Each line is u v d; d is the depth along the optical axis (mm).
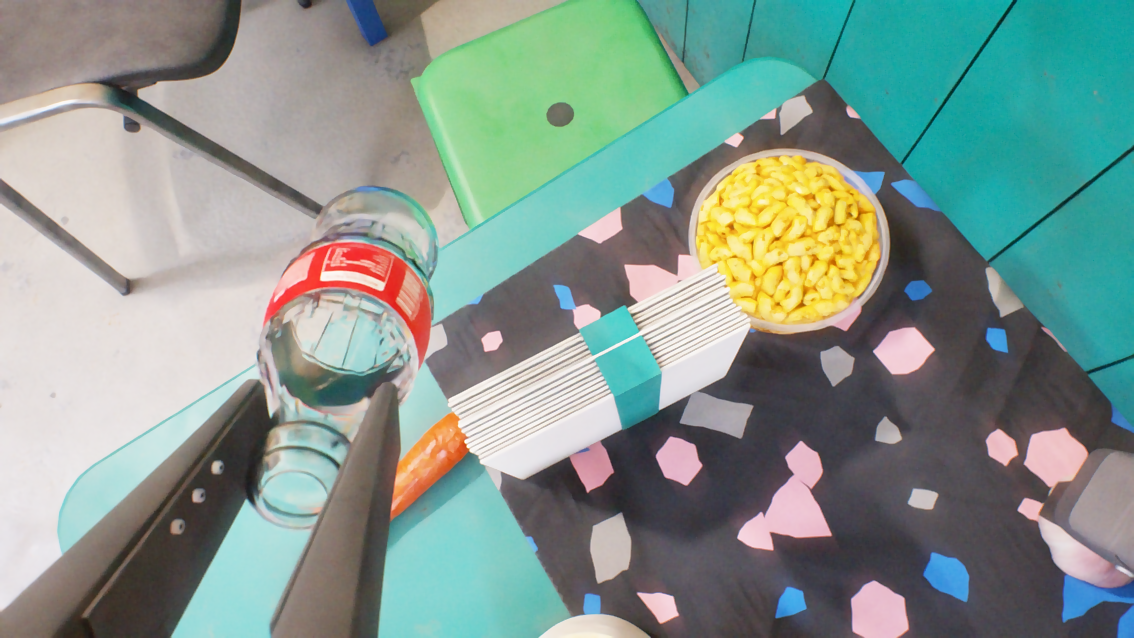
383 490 156
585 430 399
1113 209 631
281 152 1391
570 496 454
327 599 117
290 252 1330
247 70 1452
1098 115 594
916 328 459
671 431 459
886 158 492
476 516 458
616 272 491
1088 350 756
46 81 884
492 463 358
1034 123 660
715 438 454
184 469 148
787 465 445
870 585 422
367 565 128
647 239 495
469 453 469
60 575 120
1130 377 721
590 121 832
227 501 163
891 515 431
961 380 448
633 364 347
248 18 1487
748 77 521
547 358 358
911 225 477
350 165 1366
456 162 832
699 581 433
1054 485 409
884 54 802
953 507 429
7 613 112
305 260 231
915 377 451
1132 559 254
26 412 1301
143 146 1429
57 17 922
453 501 462
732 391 461
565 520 451
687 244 491
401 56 1421
